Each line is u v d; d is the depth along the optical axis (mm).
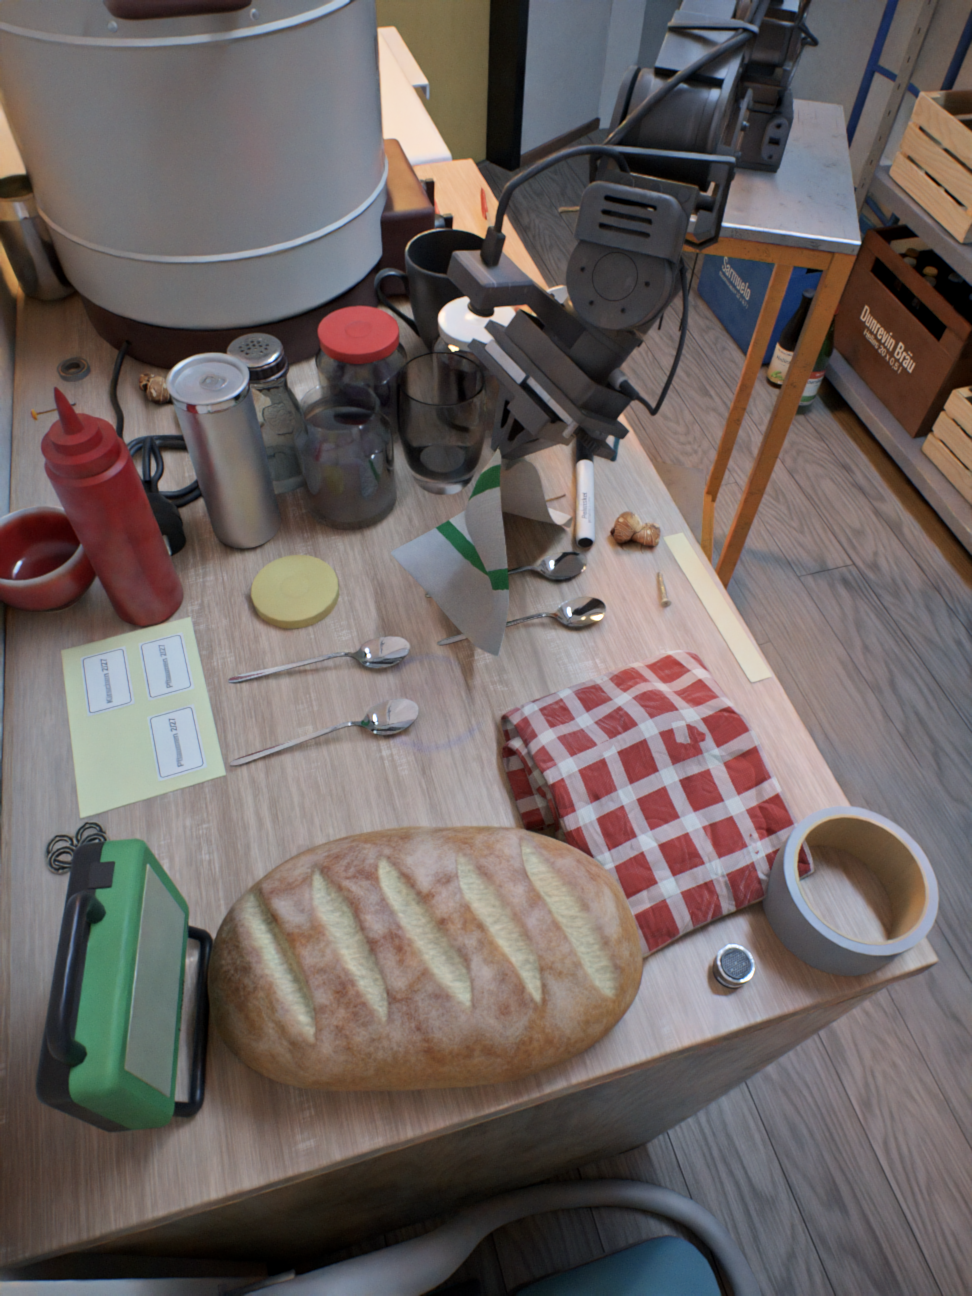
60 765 618
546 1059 473
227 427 636
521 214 2742
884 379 2029
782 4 927
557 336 551
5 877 569
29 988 529
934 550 1949
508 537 761
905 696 1715
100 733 633
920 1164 1240
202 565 731
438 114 2669
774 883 554
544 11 2607
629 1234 1181
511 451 615
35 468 793
